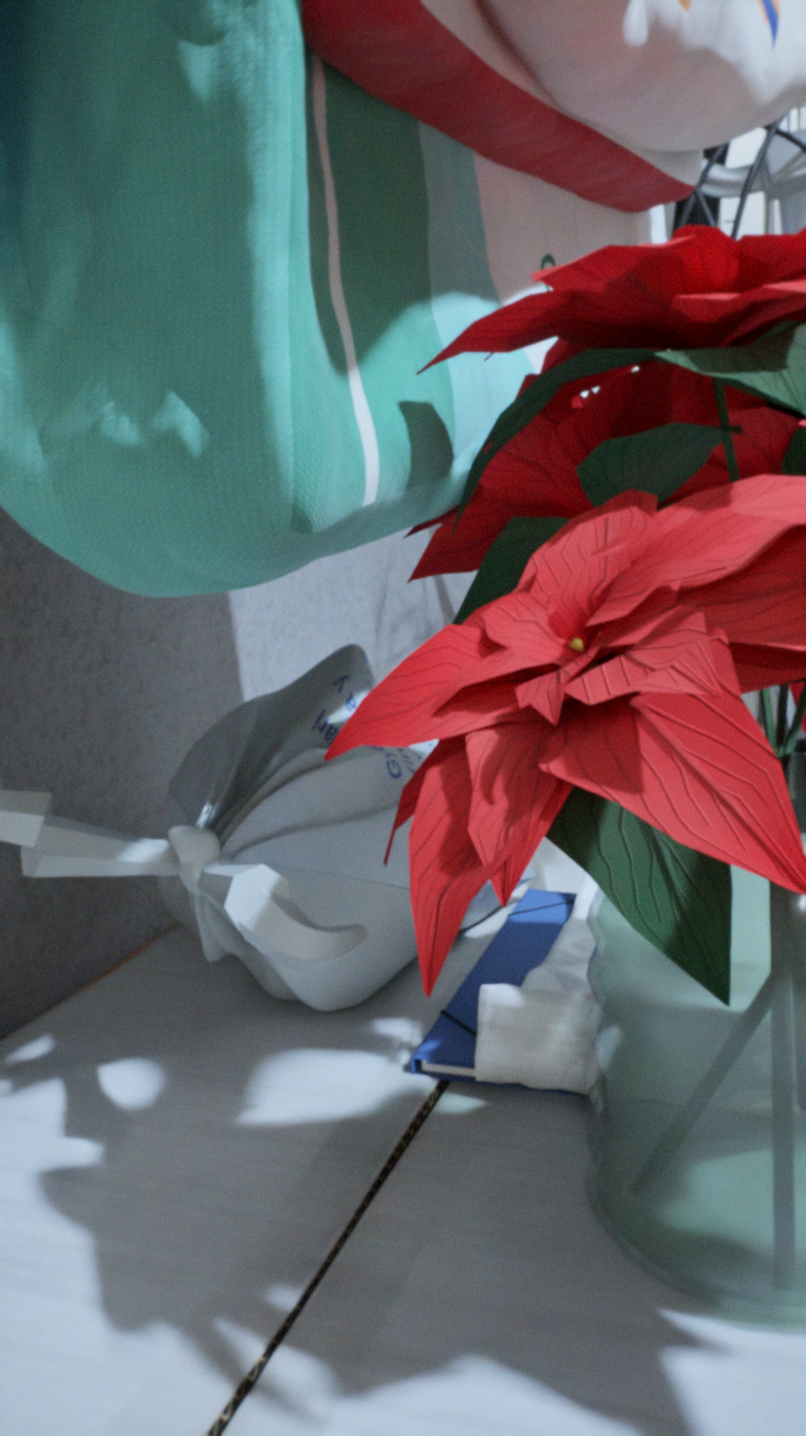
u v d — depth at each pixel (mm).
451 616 1268
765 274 360
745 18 453
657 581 275
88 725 653
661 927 259
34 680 607
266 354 313
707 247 331
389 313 377
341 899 485
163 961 608
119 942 688
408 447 381
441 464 406
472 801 278
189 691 755
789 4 484
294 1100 459
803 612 265
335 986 508
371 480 367
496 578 451
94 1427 299
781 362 320
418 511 414
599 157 472
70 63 318
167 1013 543
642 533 318
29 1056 502
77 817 645
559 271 328
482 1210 386
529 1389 308
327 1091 466
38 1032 526
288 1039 512
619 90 415
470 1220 381
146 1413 304
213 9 299
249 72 299
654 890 263
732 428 385
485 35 355
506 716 293
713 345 372
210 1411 304
